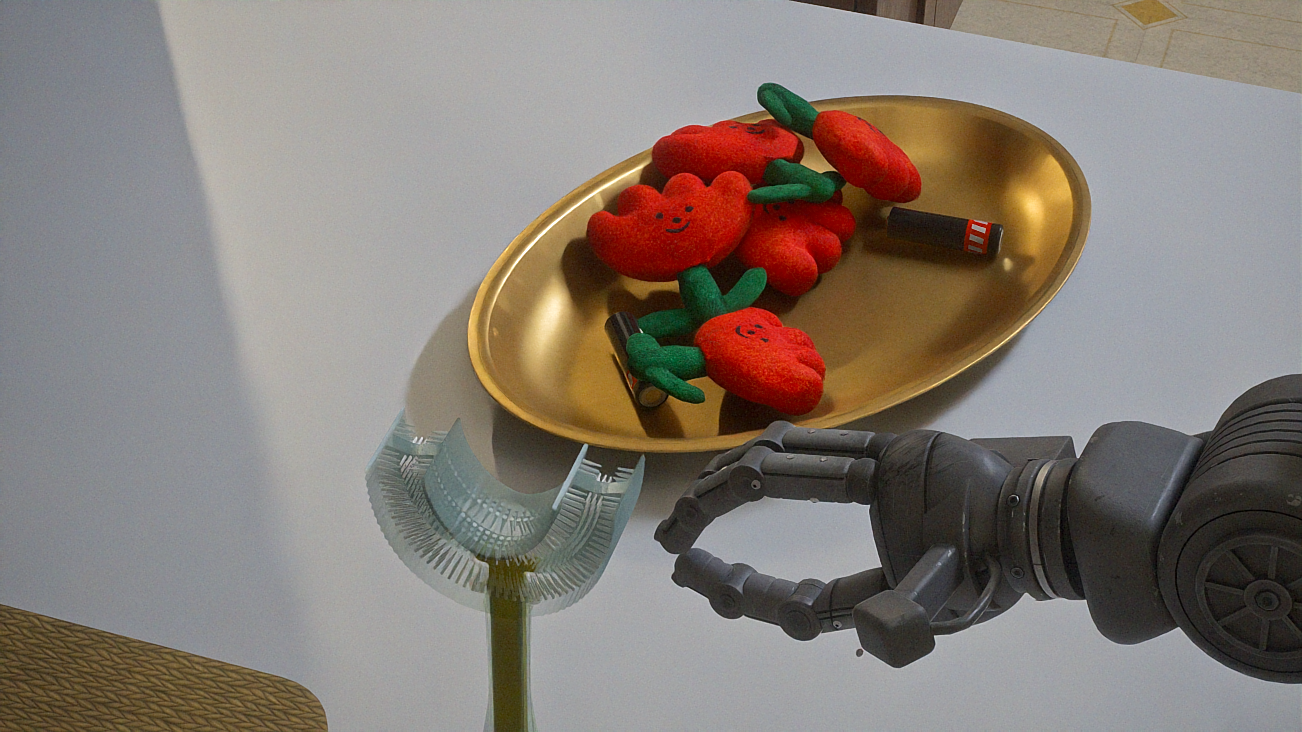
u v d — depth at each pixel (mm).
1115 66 1282
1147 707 934
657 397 1056
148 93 1246
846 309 1118
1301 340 1108
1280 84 2775
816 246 1121
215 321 1104
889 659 668
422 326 1104
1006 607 724
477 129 1226
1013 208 1174
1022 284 1120
